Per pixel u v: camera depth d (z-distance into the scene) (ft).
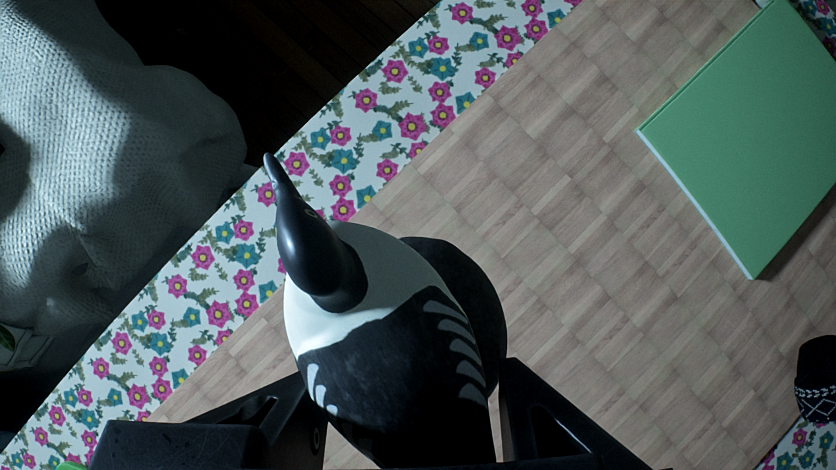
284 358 1.494
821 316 1.416
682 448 1.424
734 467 1.410
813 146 1.409
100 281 2.431
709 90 1.435
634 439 1.434
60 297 2.208
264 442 0.302
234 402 0.383
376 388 0.358
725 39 1.471
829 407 1.266
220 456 0.281
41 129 2.008
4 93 1.976
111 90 2.071
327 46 4.145
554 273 1.468
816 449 1.403
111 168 2.049
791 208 1.406
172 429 0.298
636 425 1.436
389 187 1.501
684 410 1.429
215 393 1.500
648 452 1.429
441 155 1.498
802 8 1.469
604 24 1.492
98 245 2.238
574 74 1.490
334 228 0.371
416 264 0.382
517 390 0.405
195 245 1.531
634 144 1.472
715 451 1.417
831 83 1.413
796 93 1.419
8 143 2.044
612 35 1.489
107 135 2.034
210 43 4.197
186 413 1.501
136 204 2.381
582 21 1.495
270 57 4.164
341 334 0.364
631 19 1.488
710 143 1.428
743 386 1.422
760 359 1.422
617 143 1.475
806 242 1.430
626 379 1.444
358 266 0.361
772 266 1.433
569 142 1.482
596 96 1.484
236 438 0.291
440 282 0.391
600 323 1.455
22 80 1.969
